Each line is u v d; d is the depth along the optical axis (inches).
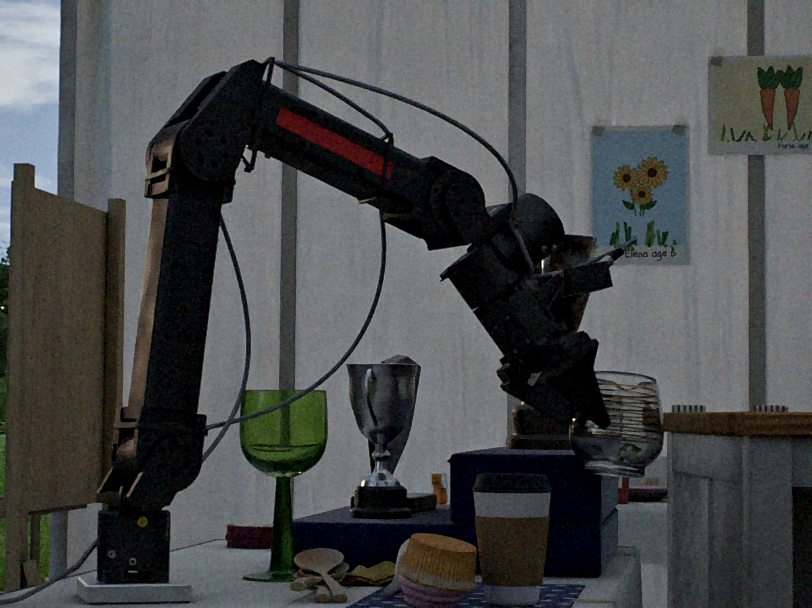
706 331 152.73
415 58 157.97
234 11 160.83
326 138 65.08
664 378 153.05
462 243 67.34
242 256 159.44
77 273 149.25
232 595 63.22
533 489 59.73
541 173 155.79
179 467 61.19
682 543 103.28
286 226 158.67
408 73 157.94
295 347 158.34
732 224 153.04
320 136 64.97
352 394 76.24
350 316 157.58
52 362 143.38
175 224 62.14
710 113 153.61
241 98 62.83
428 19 158.10
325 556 67.01
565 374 67.25
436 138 157.33
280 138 64.20
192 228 62.42
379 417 75.69
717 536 92.78
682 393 152.73
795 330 151.91
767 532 83.45
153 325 61.87
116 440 62.70
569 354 65.94
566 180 155.46
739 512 87.25
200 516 158.67
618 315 154.04
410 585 57.72
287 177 158.93
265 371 158.63
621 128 154.69
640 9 155.31
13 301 134.46
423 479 155.53
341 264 157.96
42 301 141.20
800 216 152.44
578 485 71.47
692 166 153.75
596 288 69.01
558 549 71.43
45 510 143.18
